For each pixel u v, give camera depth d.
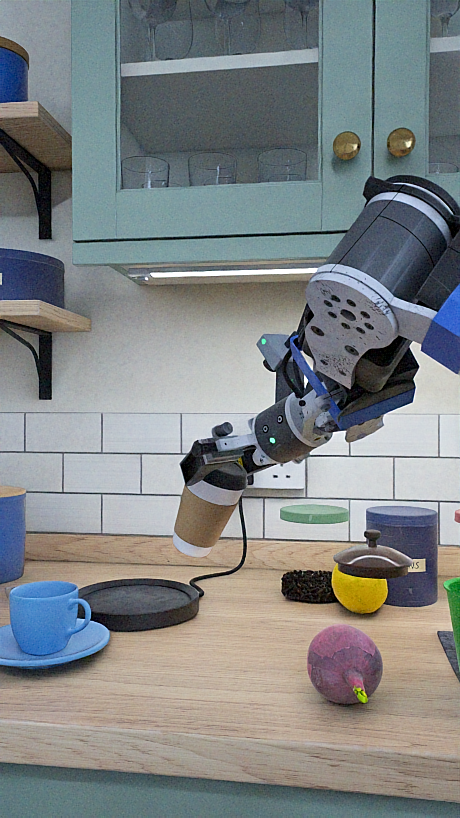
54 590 0.816
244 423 1.205
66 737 0.615
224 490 0.703
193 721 0.620
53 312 1.083
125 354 1.250
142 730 0.606
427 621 0.909
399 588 0.974
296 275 1.146
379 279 0.363
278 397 0.642
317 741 0.585
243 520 1.169
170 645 0.814
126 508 1.239
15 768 0.644
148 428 1.232
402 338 0.446
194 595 0.958
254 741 0.590
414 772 0.569
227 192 0.885
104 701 0.662
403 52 0.851
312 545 1.181
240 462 0.753
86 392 1.262
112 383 1.254
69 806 0.636
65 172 1.267
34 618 0.744
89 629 0.823
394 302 0.362
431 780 0.567
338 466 1.181
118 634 0.854
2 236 1.286
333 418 0.523
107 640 0.775
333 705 0.654
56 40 1.269
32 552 1.260
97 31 0.911
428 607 0.973
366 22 0.858
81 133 0.915
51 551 1.254
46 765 0.619
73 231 0.917
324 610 0.955
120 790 0.629
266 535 1.200
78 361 1.264
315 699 0.667
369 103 0.857
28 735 0.621
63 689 0.690
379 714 0.636
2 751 0.625
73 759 0.614
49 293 1.117
